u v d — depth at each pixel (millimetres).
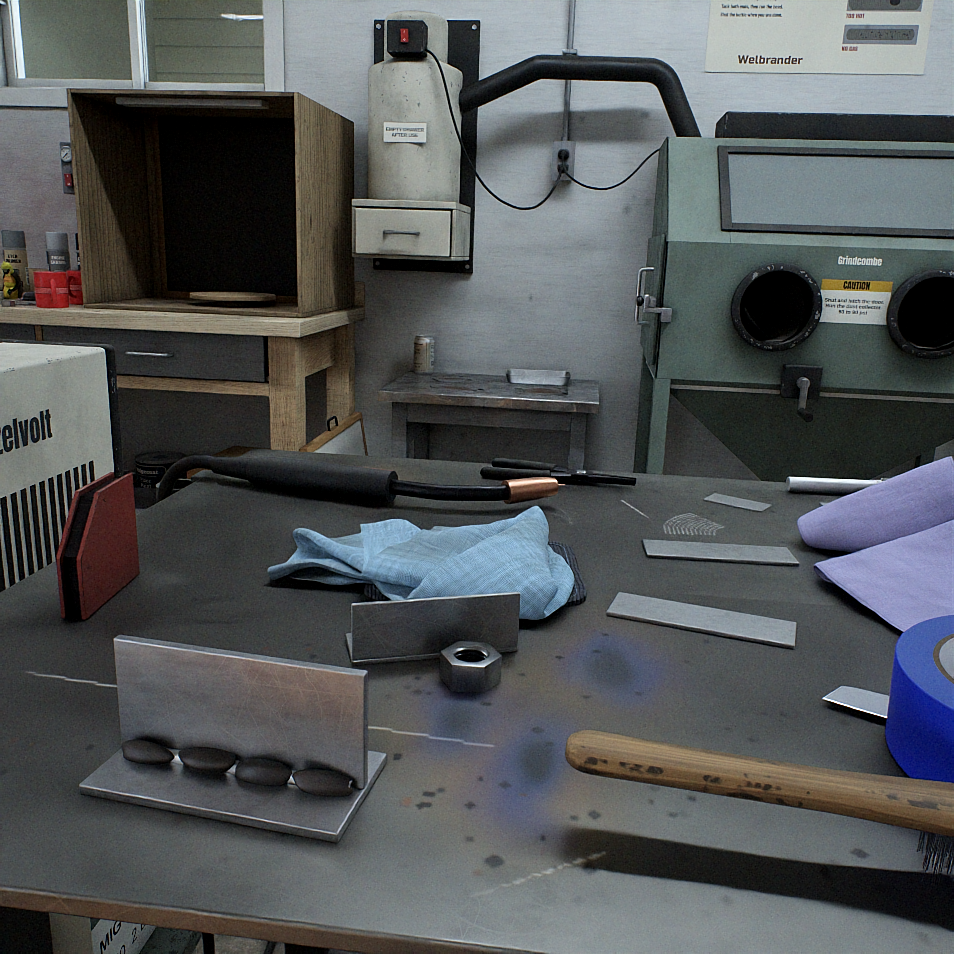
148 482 2823
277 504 800
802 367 2082
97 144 2367
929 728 391
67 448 992
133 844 346
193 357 2306
